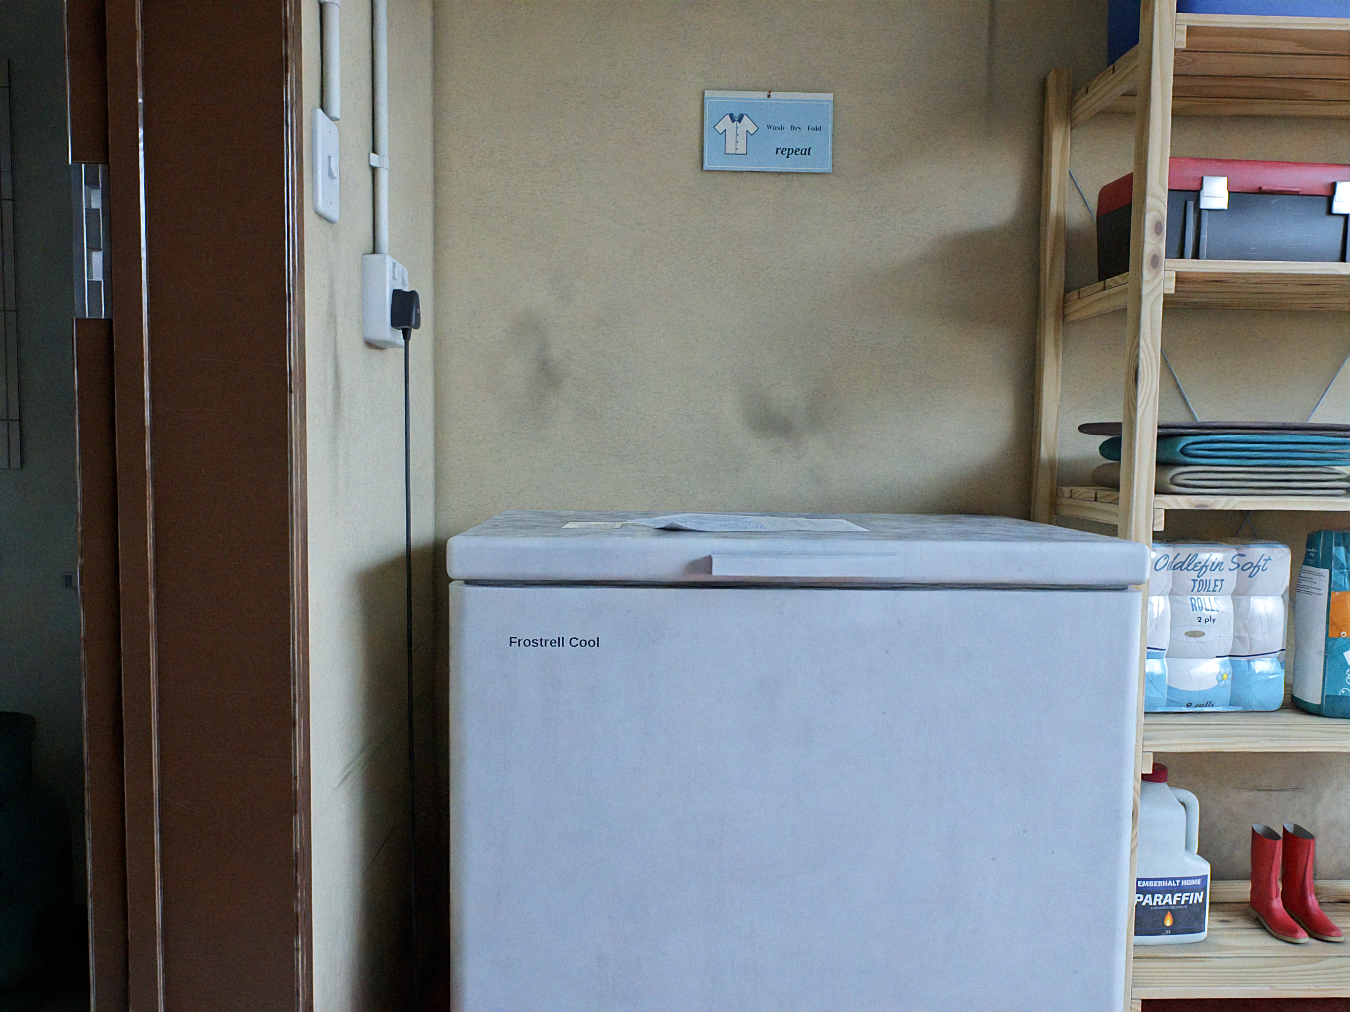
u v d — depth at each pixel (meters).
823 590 1.281
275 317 1.085
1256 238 1.588
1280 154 1.884
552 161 1.837
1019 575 1.285
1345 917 1.816
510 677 1.274
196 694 1.110
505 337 1.856
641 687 1.281
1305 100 1.778
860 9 1.838
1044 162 1.854
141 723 1.098
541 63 1.824
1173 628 1.685
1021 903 1.319
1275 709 1.709
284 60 1.068
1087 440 1.908
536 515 1.645
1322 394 1.918
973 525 1.553
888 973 1.319
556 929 1.299
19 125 1.799
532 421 1.868
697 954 1.308
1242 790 1.967
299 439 1.113
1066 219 1.831
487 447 1.868
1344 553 1.666
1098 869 1.320
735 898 1.305
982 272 1.879
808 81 1.844
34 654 1.864
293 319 1.090
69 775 1.882
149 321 1.077
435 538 1.876
